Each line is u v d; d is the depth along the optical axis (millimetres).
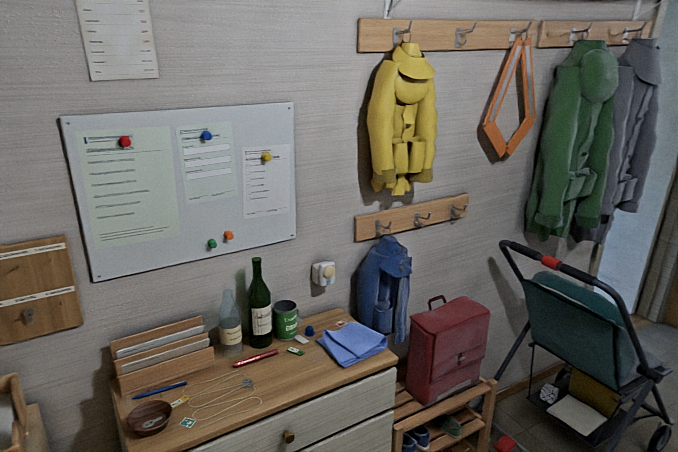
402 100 1461
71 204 1203
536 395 2368
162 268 1377
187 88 1250
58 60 1094
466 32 1581
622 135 2027
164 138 1250
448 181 1850
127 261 1308
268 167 1427
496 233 2107
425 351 1757
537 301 2035
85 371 1365
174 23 1186
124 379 1310
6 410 1164
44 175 1153
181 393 1340
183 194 1324
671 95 2917
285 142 1429
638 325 3256
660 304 3240
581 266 2563
